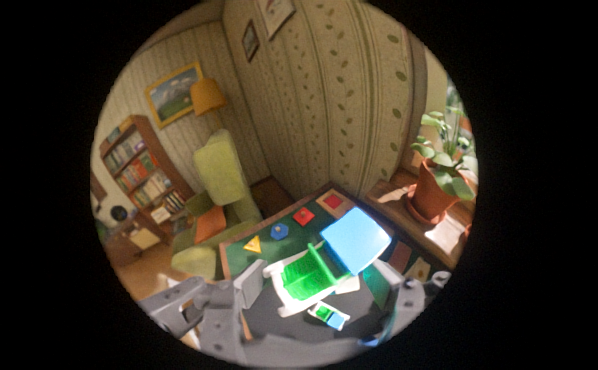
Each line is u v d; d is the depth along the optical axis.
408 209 0.180
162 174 1.044
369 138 0.274
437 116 0.111
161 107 0.731
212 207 0.950
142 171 0.764
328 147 0.460
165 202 0.996
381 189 0.258
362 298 0.152
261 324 0.148
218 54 0.759
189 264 0.426
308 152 0.622
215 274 0.572
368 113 0.238
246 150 1.522
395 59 0.097
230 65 0.898
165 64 0.506
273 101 0.669
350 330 0.095
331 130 0.397
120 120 0.439
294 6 0.131
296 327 0.135
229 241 0.385
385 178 0.275
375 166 0.295
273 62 0.434
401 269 0.157
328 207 0.401
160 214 1.005
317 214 0.403
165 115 0.799
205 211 0.924
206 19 0.372
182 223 1.276
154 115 0.713
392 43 0.075
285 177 1.274
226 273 0.282
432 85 0.083
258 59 0.518
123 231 0.569
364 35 0.106
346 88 0.250
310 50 0.249
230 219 0.792
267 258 0.311
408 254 0.175
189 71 0.710
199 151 0.328
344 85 0.249
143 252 0.966
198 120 1.048
